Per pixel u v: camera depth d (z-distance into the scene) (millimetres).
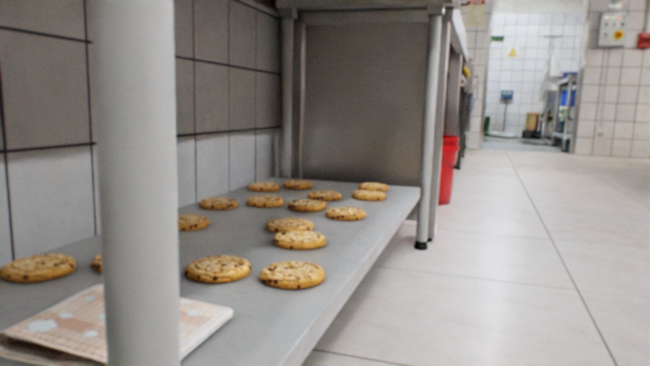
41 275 768
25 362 535
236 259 850
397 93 1886
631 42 5746
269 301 721
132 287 268
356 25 1890
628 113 5866
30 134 908
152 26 251
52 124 953
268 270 807
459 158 4218
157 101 258
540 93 9454
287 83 1867
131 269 266
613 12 5678
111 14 244
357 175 1979
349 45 1909
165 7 256
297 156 2001
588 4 5810
